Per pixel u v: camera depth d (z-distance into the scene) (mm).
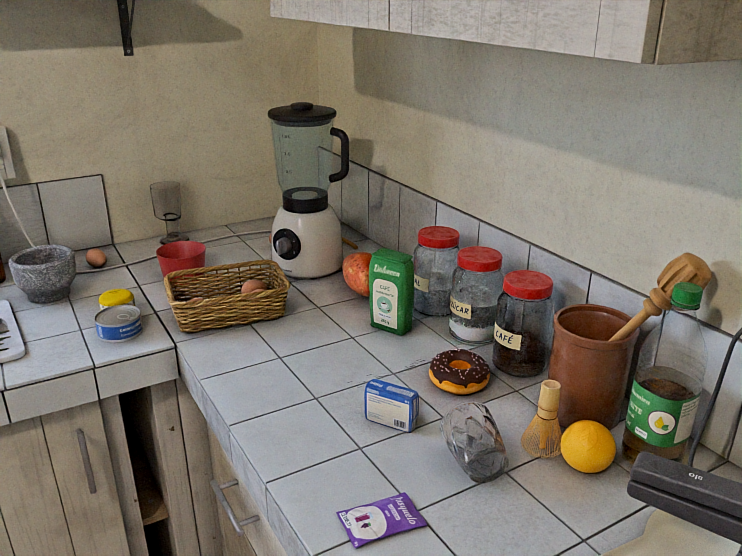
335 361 1201
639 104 974
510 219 1276
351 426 1027
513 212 1265
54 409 1173
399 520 839
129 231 1733
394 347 1248
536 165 1186
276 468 937
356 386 1128
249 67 1741
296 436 1003
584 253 1130
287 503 875
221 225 1852
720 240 907
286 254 1498
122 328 1248
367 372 1169
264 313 1323
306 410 1064
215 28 1661
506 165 1255
